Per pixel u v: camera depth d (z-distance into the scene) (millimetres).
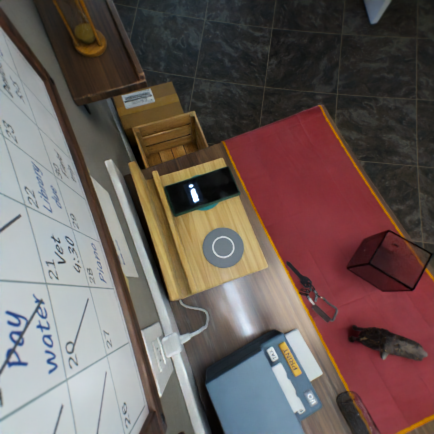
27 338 119
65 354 141
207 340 522
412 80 1645
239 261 548
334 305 546
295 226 590
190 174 600
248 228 568
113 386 181
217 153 637
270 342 467
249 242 559
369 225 595
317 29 1738
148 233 577
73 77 512
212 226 567
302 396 448
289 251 574
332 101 1601
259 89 1615
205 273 539
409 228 1398
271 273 561
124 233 452
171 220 537
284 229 587
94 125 629
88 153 436
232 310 538
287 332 530
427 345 533
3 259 124
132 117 1365
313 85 1629
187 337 384
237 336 525
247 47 1693
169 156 1468
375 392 509
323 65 1668
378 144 1529
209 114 1560
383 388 511
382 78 1648
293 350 512
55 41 531
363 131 1550
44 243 161
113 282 255
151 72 1625
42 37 488
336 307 540
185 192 570
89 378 155
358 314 543
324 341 528
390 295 555
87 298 188
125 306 249
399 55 1692
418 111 1589
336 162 636
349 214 601
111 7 539
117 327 223
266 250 574
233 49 1687
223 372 424
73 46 530
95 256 234
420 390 513
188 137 1445
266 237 582
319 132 658
